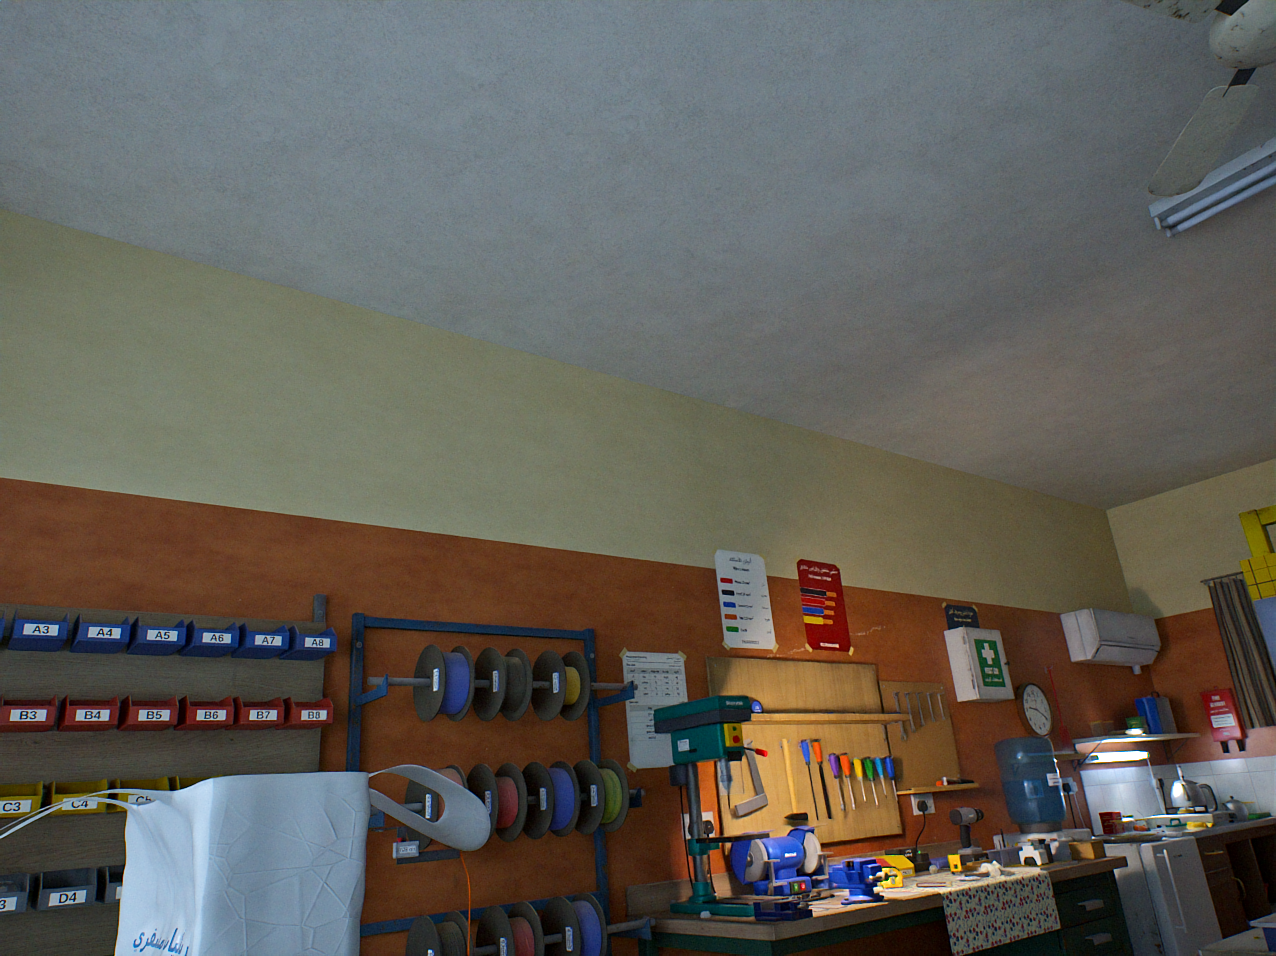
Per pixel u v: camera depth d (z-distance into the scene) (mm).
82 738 2183
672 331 3444
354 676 2643
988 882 3067
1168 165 2108
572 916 2520
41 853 2064
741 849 3200
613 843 3025
